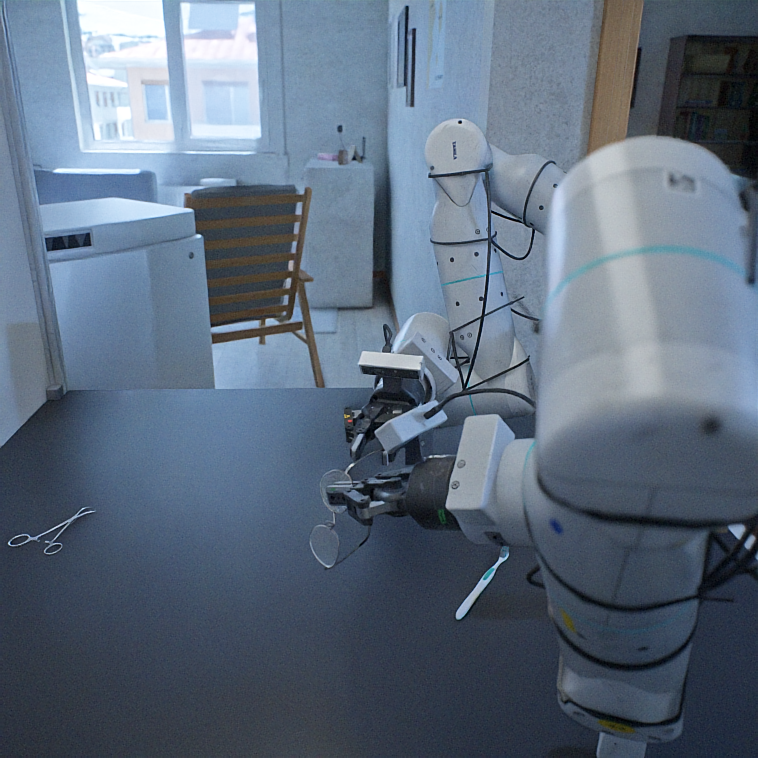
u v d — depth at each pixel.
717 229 0.308
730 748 0.745
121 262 2.279
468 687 0.818
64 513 1.151
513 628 0.912
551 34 1.606
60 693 0.802
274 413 1.532
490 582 0.999
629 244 0.304
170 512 1.158
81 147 5.290
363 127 5.333
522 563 1.042
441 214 1.102
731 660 0.864
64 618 0.918
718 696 0.811
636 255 0.298
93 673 0.831
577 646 0.498
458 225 1.092
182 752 0.731
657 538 0.314
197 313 2.605
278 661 0.852
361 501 0.689
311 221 4.687
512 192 1.124
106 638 0.885
